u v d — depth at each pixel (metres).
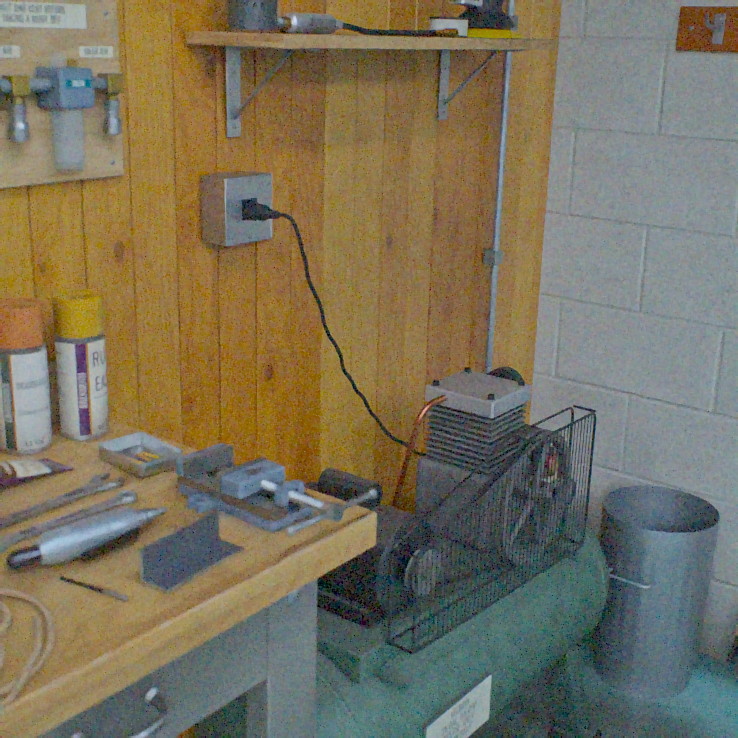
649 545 2.356
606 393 2.658
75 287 1.566
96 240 1.579
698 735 2.352
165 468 1.402
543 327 2.724
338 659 1.720
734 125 2.329
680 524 2.575
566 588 2.168
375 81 2.017
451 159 2.270
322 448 2.118
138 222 1.634
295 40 1.530
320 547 1.227
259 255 1.861
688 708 2.446
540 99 2.514
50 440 1.469
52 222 1.512
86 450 1.467
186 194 1.700
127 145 1.588
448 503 2.053
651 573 2.376
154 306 1.694
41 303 1.418
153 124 1.619
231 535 1.234
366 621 1.762
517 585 1.953
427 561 1.678
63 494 1.312
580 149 2.556
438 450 2.059
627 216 2.522
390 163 2.105
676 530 2.582
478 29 2.019
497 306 2.553
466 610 1.926
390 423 2.291
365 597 1.748
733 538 2.542
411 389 2.330
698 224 2.425
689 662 2.481
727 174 2.361
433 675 1.823
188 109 1.668
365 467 2.251
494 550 2.046
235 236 1.724
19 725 0.928
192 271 1.744
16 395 1.417
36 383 1.424
